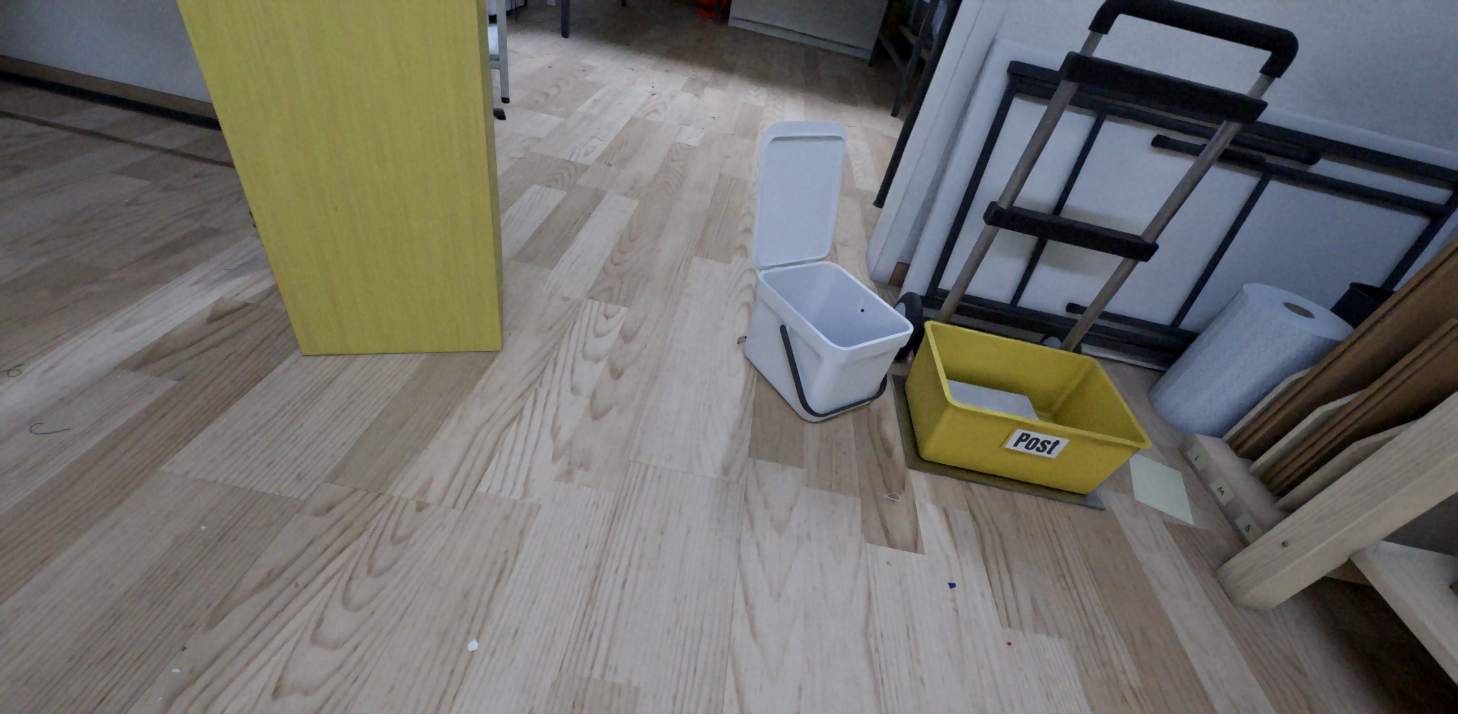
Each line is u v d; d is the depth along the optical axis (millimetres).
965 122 1226
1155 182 1248
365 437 844
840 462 995
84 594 620
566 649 674
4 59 1399
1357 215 1254
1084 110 1194
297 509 740
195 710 563
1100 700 755
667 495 870
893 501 950
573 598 721
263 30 660
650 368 1086
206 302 990
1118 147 1221
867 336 1116
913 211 1405
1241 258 1310
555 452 891
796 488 931
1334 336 1075
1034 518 983
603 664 669
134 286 986
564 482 852
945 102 1248
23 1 1322
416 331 966
